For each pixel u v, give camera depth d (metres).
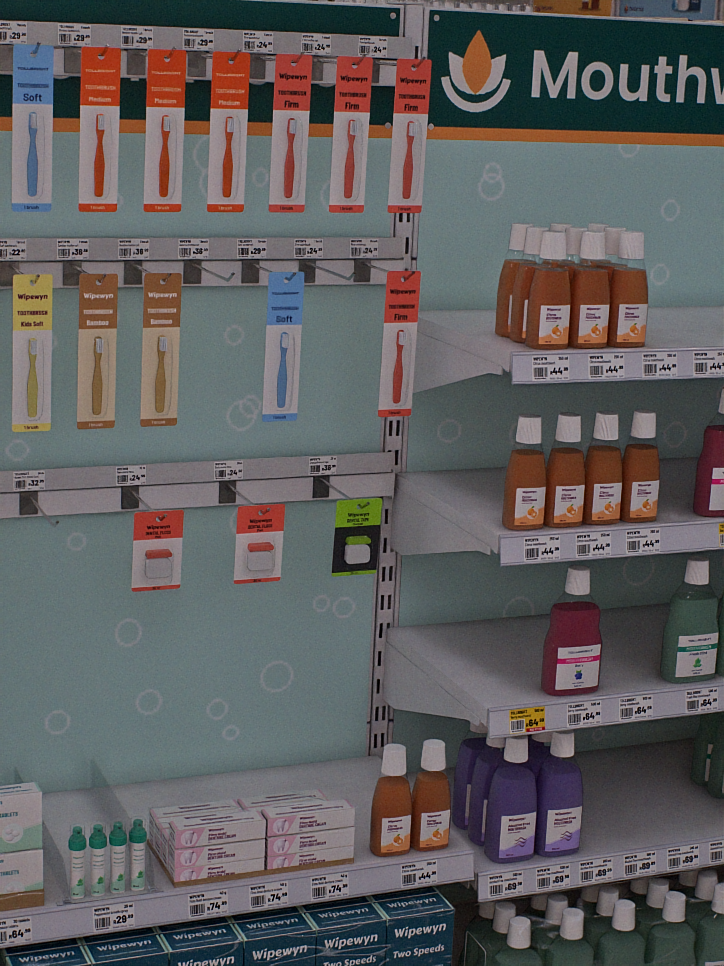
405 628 3.023
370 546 2.772
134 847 2.533
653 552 2.704
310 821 2.625
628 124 2.962
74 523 2.772
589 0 8.695
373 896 2.696
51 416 2.717
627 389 3.086
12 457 2.710
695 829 2.929
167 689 2.900
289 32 2.685
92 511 2.758
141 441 2.780
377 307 2.874
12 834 2.454
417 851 2.716
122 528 2.804
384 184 2.826
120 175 2.666
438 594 3.046
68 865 2.619
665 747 3.269
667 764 3.192
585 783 3.094
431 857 2.697
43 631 2.797
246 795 2.889
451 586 3.051
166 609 2.865
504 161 2.894
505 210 2.916
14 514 2.713
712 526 2.740
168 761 2.933
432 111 2.826
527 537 2.622
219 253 2.730
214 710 2.941
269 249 2.758
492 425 3.005
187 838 2.555
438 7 2.792
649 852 2.851
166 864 2.604
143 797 2.863
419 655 2.902
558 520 2.657
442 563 3.034
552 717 2.713
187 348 2.771
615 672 2.855
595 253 2.576
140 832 2.528
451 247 2.896
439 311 2.899
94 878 2.520
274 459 2.847
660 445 3.139
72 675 2.833
